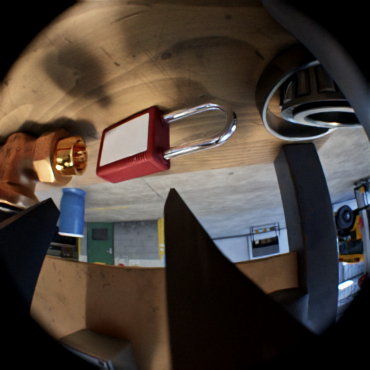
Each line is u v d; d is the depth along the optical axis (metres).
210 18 0.056
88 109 0.102
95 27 0.052
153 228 5.512
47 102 0.087
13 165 0.088
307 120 0.089
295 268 0.130
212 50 0.073
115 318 0.134
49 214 0.067
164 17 0.054
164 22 0.057
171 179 2.558
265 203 4.539
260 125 0.132
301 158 0.150
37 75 0.065
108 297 0.144
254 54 0.073
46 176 0.096
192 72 0.086
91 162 0.169
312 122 0.092
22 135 0.097
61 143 0.099
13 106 0.077
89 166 0.176
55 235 7.152
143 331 0.127
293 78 0.067
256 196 3.766
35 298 0.146
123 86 0.090
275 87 0.076
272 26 0.056
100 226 5.769
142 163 0.099
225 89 0.098
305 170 0.145
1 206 0.072
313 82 0.055
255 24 0.056
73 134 0.123
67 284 0.152
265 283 0.130
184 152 0.097
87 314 0.137
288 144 0.159
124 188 2.781
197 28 0.061
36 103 0.084
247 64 0.080
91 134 0.127
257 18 0.053
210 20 0.057
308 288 0.108
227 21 0.057
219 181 2.752
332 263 0.110
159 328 0.127
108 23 0.052
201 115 0.120
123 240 5.501
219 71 0.086
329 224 0.124
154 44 0.068
